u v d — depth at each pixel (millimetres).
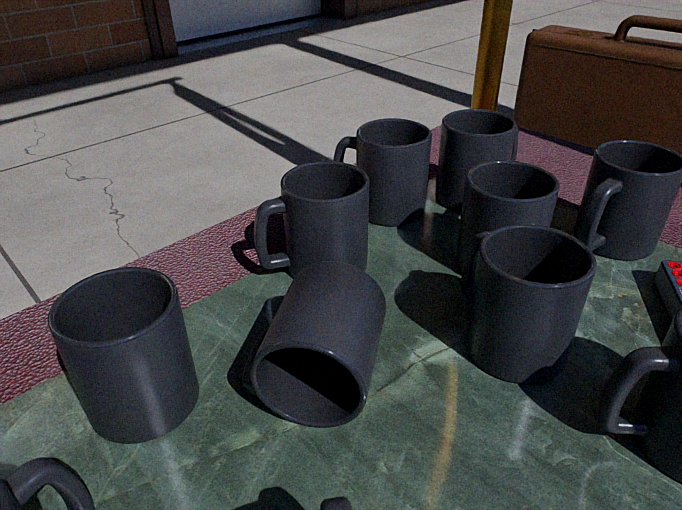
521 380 410
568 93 1006
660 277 498
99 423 367
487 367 419
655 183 491
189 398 389
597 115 987
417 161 563
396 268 539
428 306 491
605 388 350
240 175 1256
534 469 355
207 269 545
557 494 340
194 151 1371
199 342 458
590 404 397
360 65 1968
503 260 436
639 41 948
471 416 390
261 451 370
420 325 470
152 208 1137
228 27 2349
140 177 1256
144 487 349
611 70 939
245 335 464
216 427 386
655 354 324
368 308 389
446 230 595
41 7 1760
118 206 1146
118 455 369
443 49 2127
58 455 370
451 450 368
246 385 397
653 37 2222
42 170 1296
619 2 2823
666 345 335
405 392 409
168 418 375
